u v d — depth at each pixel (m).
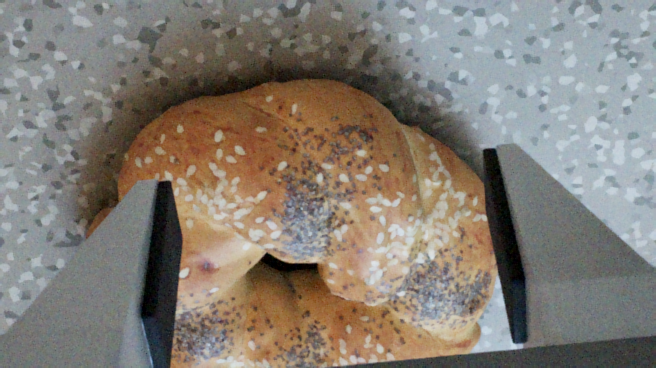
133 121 0.305
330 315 0.310
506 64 0.300
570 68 0.301
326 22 0.292
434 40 0.296
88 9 0.289
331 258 0.296
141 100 0.302
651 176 0.318
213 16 0.290
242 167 0.283
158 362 0.190
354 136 0.283
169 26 0.291
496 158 0.207
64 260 0.327
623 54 0.299
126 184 0.297
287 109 0.287
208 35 0.293
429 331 0.313
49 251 0.325
